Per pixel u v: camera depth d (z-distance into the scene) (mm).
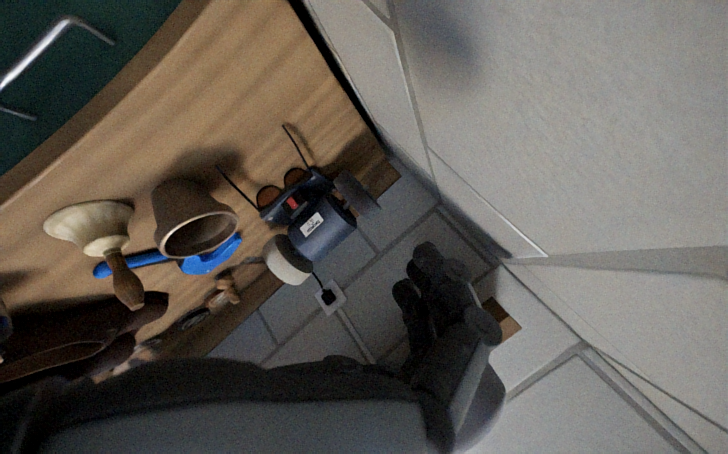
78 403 81
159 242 456
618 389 729
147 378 82
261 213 733
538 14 122
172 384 80
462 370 117
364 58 378
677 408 540
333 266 974
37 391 85
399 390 104
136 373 84
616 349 539
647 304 266
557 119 157
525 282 762
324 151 706
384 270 918
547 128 169
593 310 429
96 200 466
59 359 610
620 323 378
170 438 75
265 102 499
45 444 75
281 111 533
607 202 183
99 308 633
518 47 141
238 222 529
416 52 233
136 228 546
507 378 785
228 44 404
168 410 77
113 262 453
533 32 129
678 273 194
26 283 517
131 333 790
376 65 353
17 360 528
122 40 423
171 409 77
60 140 404
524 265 574
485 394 592
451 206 756
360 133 747
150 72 381
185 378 82
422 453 98
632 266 231
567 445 741
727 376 273
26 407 81
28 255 481
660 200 151
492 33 148
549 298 655
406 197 933
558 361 762
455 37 175
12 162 444
